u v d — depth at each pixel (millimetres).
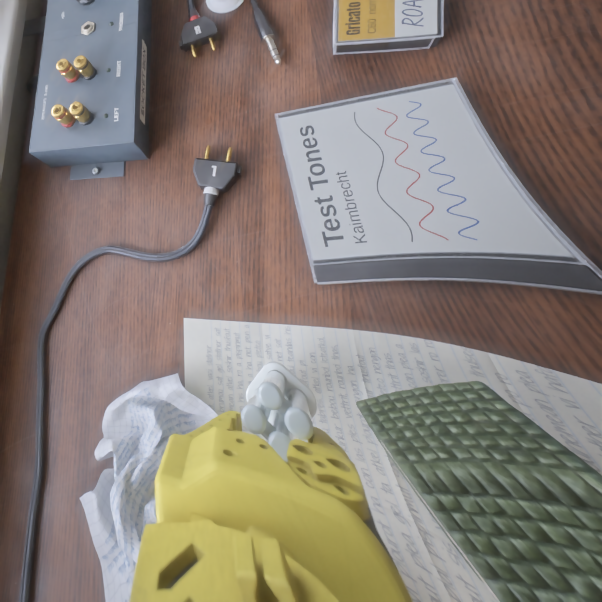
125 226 400
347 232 322
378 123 342
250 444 165
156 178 406
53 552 332
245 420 213
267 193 363
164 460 168
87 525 328
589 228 293
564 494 228
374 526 151
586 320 281
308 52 395
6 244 490
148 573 138
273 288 335
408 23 356
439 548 272
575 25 334
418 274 297
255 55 414
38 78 451
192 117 415
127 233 397
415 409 256
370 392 292
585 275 279
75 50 446
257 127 387
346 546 141
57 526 335
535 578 226
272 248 346
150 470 301
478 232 296
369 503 280
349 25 374
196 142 404
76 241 414
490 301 291
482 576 229
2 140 436
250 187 370
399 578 139
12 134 521
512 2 351
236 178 373
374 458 284
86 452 343
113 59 422
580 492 227
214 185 369
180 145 409
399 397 263
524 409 276
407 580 272
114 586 309
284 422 231
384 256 312
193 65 437
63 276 406
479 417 247
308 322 318
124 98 399
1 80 452
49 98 435
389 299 305
